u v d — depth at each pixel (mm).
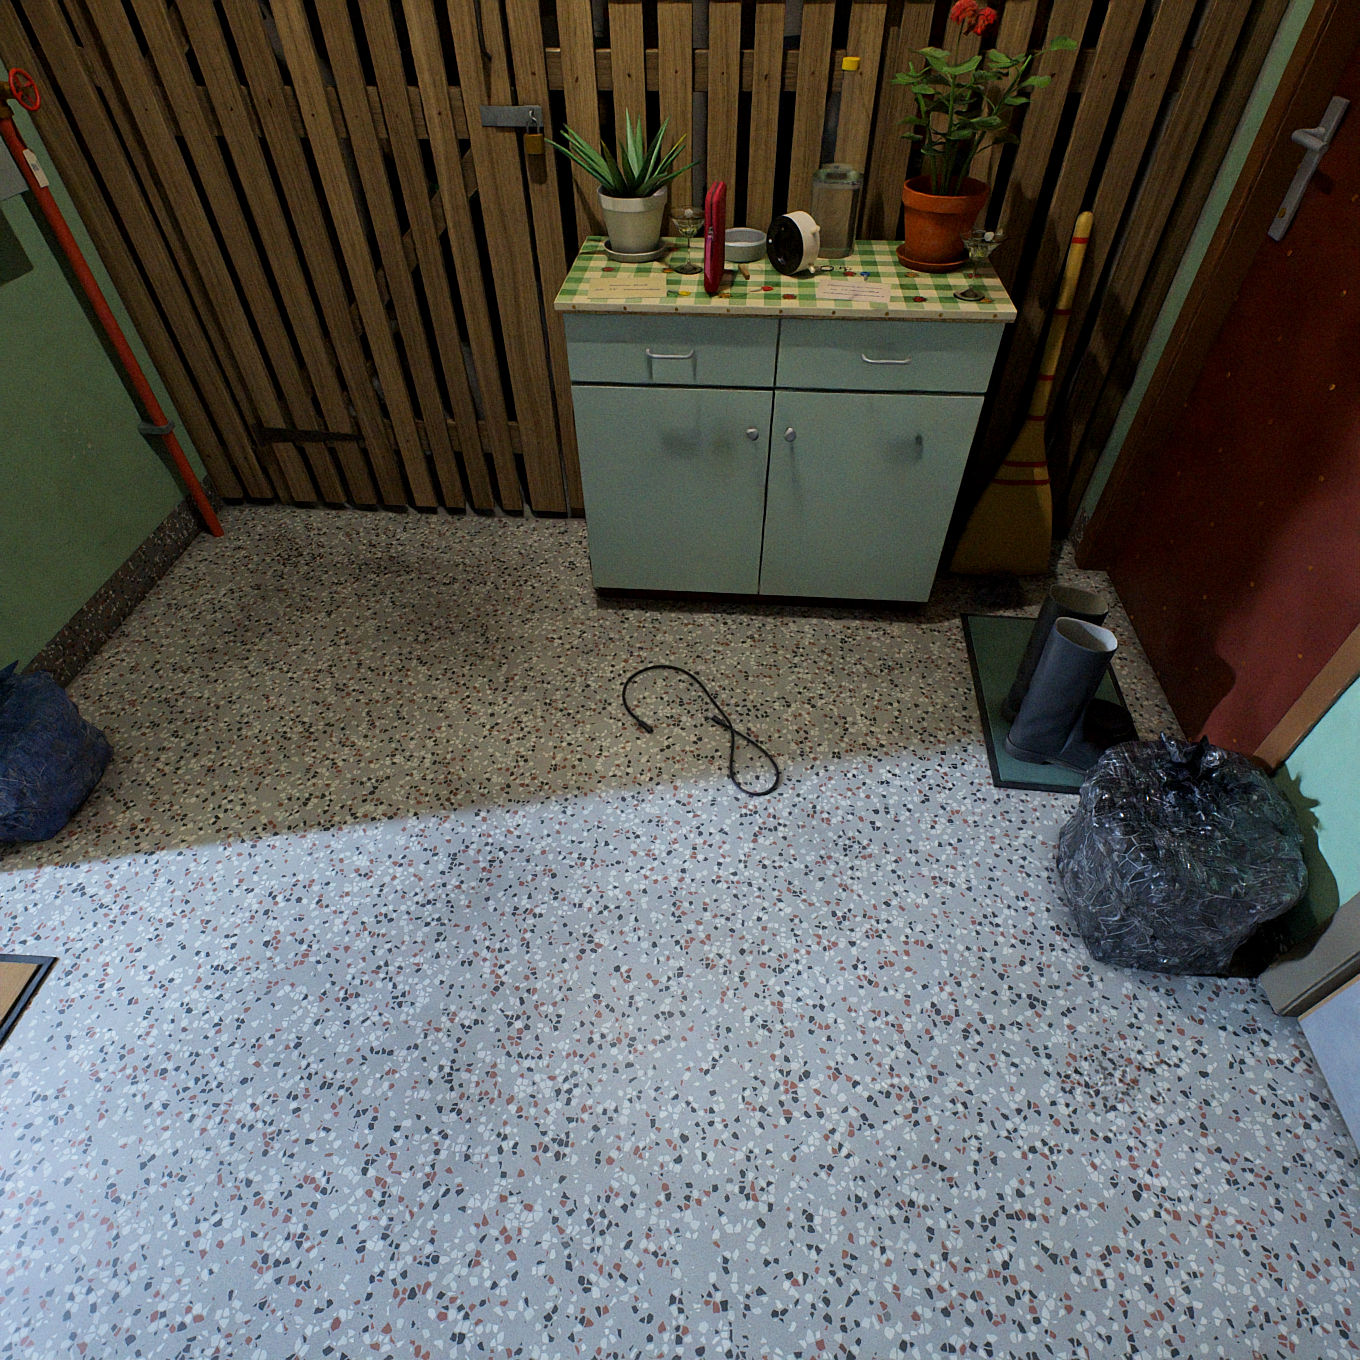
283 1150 1284
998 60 1437
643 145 1780
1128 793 1403
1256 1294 1145
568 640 2128
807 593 2106
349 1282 1163
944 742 1868
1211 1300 1141
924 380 1672
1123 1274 1162
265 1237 1202
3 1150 1289
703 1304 1141
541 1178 1252
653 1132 1296
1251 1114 1308
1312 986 1339
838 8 3326
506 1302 1145
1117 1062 1366
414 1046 1394
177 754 1863
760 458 1833
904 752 1848
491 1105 1327
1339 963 1281
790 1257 1178
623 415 1784
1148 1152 1271
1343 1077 1297
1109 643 1596
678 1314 1133
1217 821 1372
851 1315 1131
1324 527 1442
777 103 1706
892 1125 1300
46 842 1697
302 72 1733
